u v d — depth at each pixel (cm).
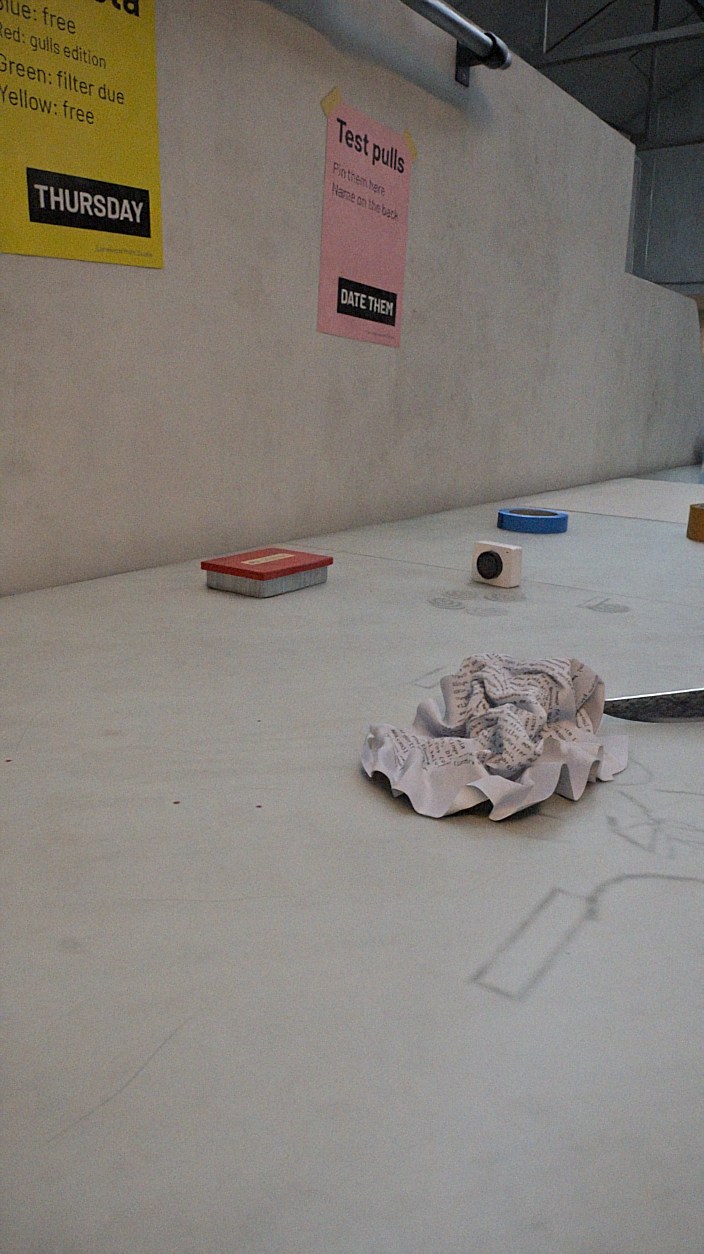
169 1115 25.1
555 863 39.7
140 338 94.0
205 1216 22.0
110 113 85.6
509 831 42.5
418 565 106.3
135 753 50.2
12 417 83.1
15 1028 28.4
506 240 157.5
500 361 163.5
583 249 186.4
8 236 79.3
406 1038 28.6
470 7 1144.0
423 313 139.0
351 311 123.5
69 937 33.3
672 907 36.4
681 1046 28.4
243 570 87.7
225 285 102.9
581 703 52.9
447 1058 27.7
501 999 30.6
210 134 96.7
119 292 90.7
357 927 34.6
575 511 159.7
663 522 149.8
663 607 88.9
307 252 113.7
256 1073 26.9
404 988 31.0
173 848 40.0
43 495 87.5
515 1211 22.4
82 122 83.2
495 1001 30.5
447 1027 29.1
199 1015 29.4
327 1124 25.0
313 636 74.9
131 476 96.4
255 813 43.6
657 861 40.0
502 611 85.3
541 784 44.9
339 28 110.9
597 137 182.9
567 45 1311.1
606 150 187.9
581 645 74.5
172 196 94.0
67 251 84.6
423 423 144.8
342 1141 24.5
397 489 141.7
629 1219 22.1
